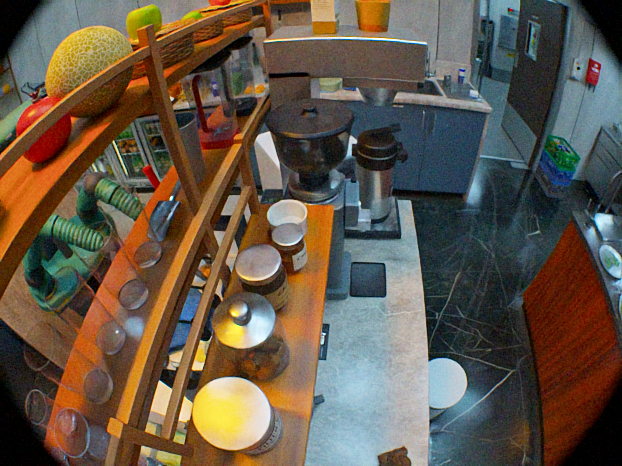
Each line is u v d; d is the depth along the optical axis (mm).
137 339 466
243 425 304
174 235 644
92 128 324
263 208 747
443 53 2332
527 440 1179
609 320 867
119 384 401
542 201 2657
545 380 1311
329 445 723
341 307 1060
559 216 2485
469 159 2395
